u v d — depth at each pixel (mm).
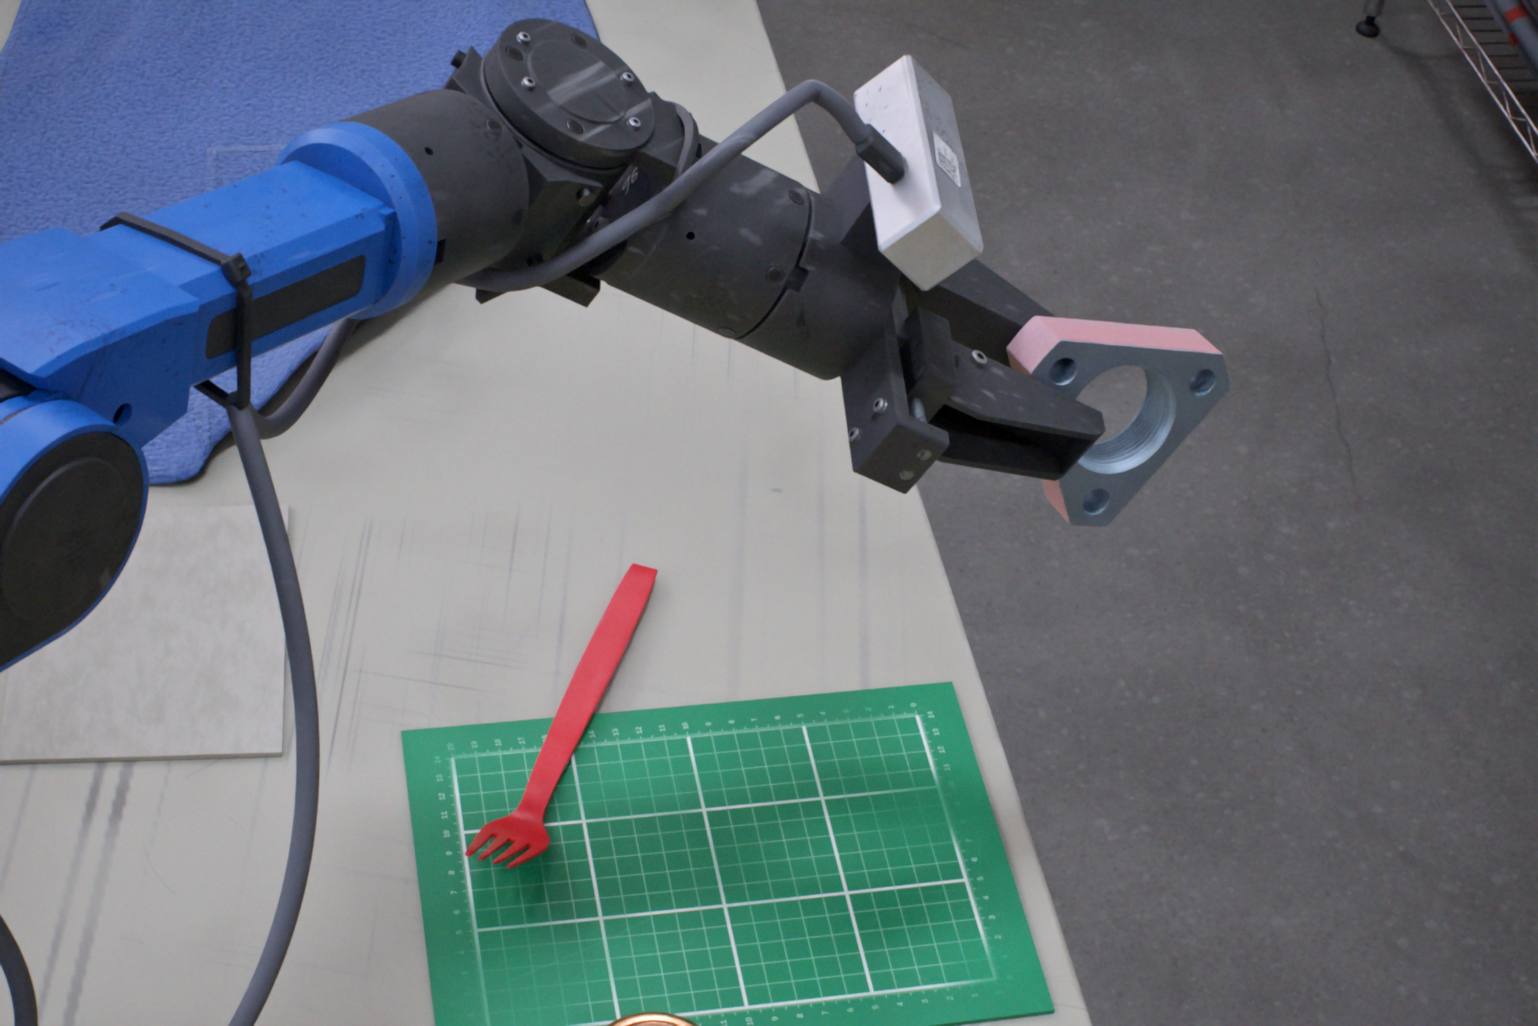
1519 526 2463
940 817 1032
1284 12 3127
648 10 1456
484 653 1083
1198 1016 2010
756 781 1039
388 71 1390
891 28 3025
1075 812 2158
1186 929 2074
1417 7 3165
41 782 1012
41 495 579
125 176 1304
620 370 1223
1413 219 2825
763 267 804
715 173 753
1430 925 2092
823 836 1020
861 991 966
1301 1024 2010
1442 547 2432
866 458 798
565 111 764
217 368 663
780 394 1218
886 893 1001
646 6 1459
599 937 976
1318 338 2653
